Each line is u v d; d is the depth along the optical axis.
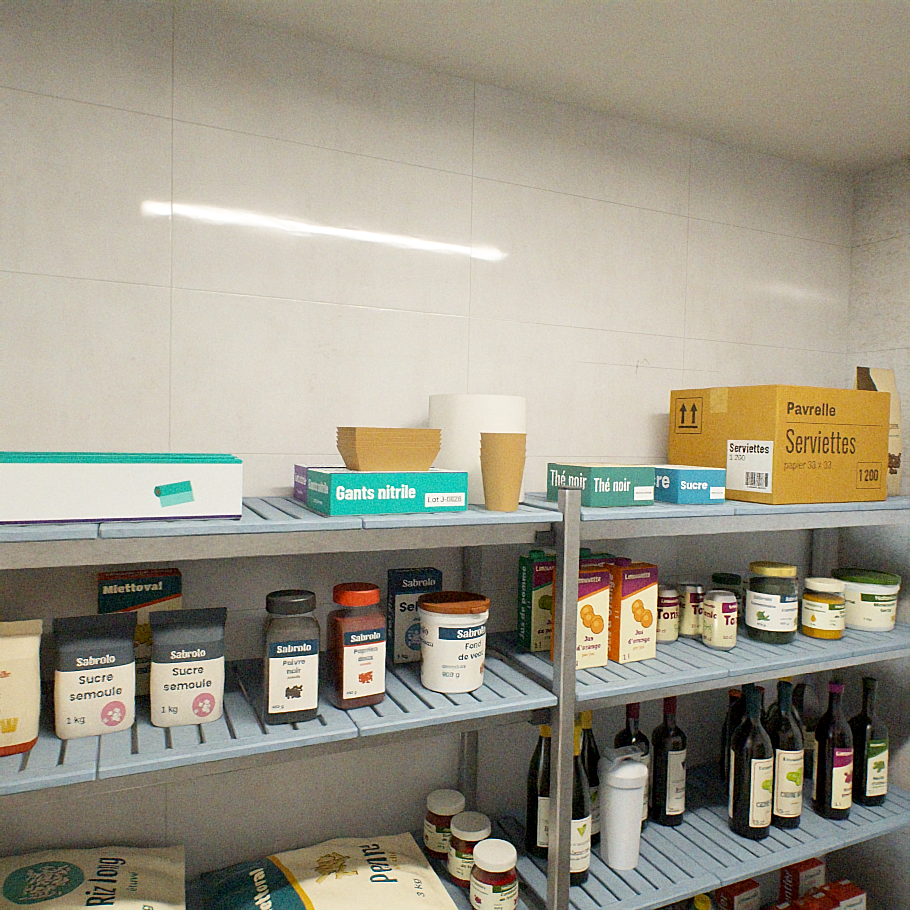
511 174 1.577
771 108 1.626
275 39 1.356
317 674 1.086
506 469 1.184
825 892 1.746
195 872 1.358
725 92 1.556
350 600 1.132
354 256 1.437
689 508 1.320
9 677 0.945
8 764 0.924
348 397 1.444
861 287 2.011
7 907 1.013
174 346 1.304
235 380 1.351
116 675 1.022
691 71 1.470
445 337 1.527
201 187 1.312
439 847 1.415
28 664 0.960
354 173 1.430
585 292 1.671
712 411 1.563
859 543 2.012
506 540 1.206
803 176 1.950
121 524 0.936
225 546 1.016
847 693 2.042
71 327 1.234
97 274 1.247
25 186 1.198
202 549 1.003
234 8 1.286
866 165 1.949
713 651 1.484
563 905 1.225
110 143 1.248
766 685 1.971
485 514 1.147
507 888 1.238
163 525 0.938
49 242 1.215
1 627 0.966
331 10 1.285
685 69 1.462
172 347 1.303
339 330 1.431
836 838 1.536
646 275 1.742
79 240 1.234
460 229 1.532
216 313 1.332
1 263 1.188
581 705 1.285
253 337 1.362
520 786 1.652
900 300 1.910
